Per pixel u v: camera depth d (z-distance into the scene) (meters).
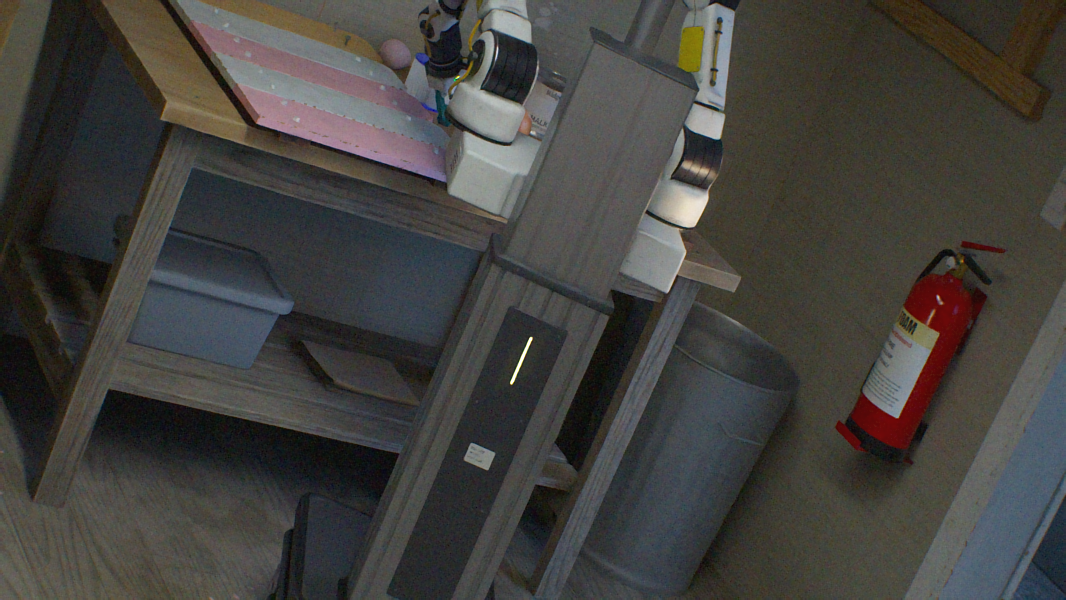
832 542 5.127
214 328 4.456
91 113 4.645
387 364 4.874
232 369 4.515
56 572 4.013
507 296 3.631
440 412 3.695
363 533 4.116
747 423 5.009
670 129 3.570
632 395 4.713
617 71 3.535
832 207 5.352
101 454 4.497
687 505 5.065
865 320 5.177
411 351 5.071
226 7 4.482
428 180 4.194
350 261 5.078
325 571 3.912
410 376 4.932
